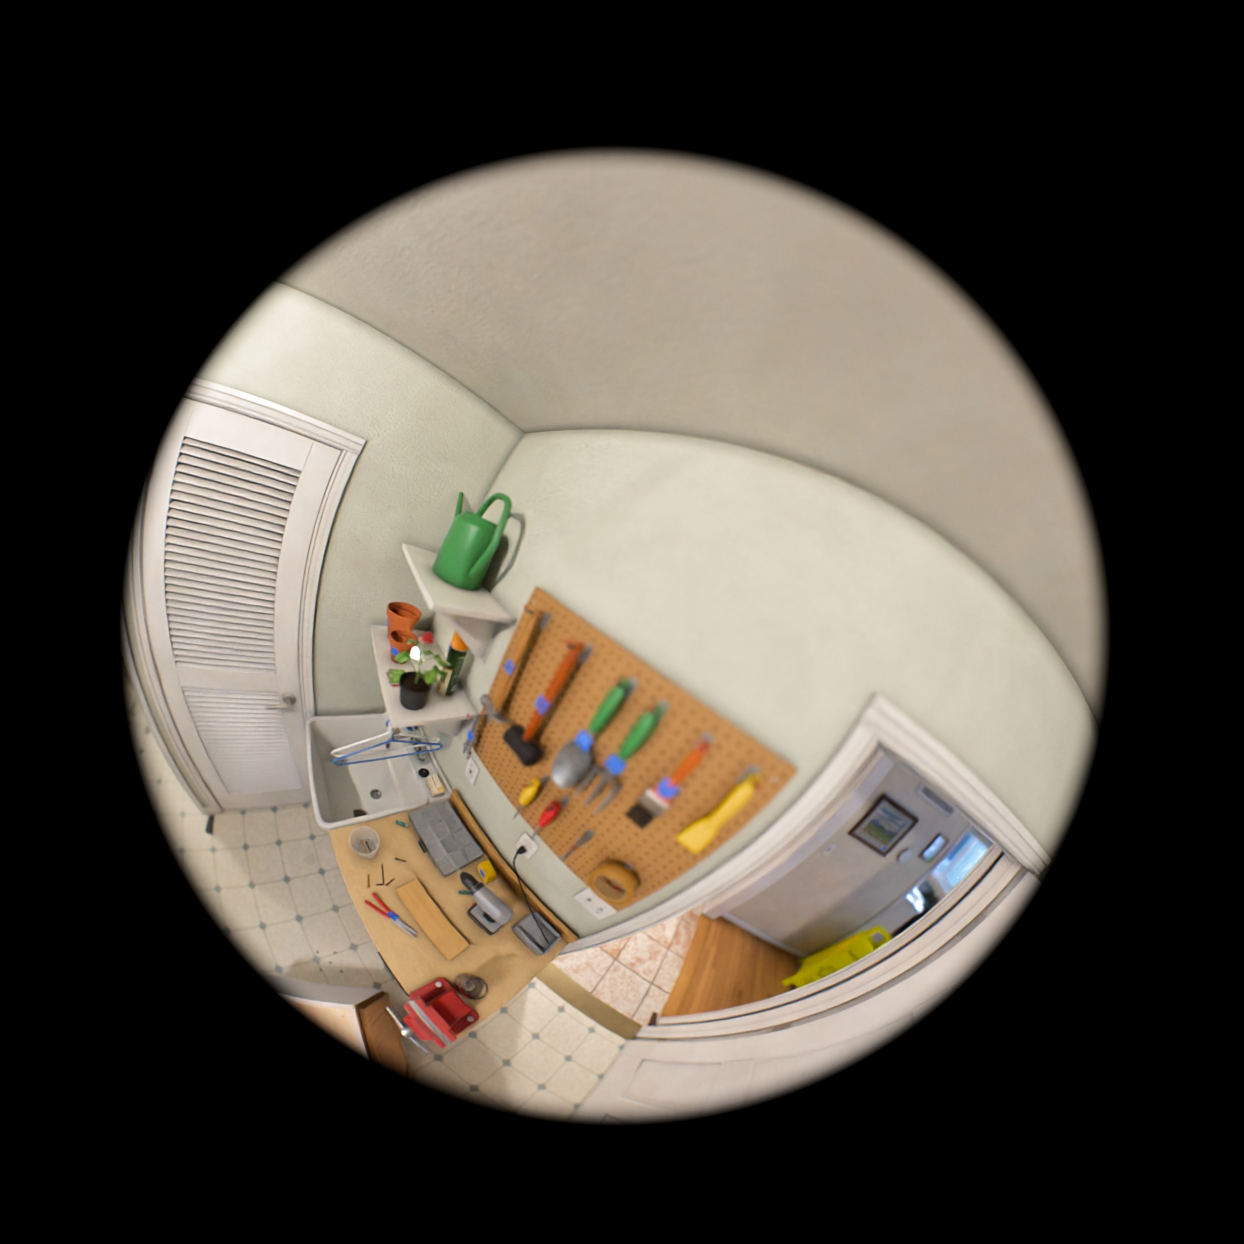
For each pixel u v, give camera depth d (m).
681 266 0.095
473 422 0.679
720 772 0.379
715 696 0.422
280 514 0.315
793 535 0.373
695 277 0.106
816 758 0.319
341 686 0.743
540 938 0.430
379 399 0.380
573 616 0.566
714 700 0.422
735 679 0.408
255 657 0.366
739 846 0.352
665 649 0.477
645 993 0.566
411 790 0.827
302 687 0.568
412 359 0.360
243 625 0.301
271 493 0.257
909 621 0.255
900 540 0.263
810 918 0.915
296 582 0.453
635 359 0.309
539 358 0.370
